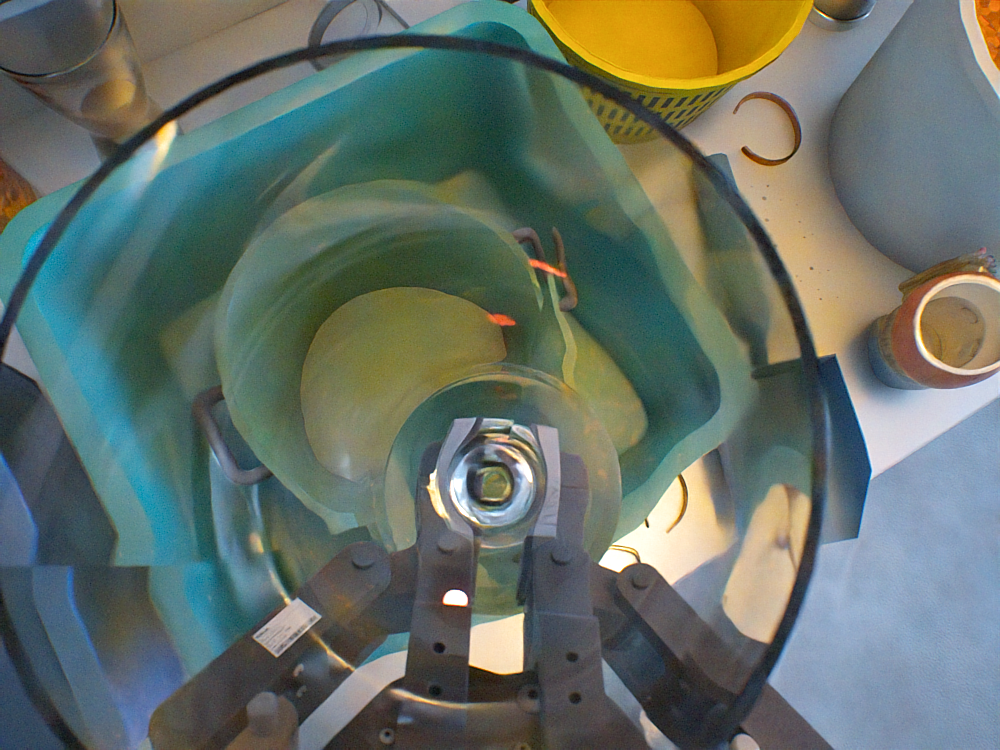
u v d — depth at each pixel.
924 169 0.545
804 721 0.143
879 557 1.456
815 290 0.638
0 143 0.621
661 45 0.677
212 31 0.650
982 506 1.490
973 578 1.459
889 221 0.611
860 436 0.568
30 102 0.616
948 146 0.513
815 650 1.411
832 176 0.659
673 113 0.592
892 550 1.461
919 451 1.506
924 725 1.395
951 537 1.473
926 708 1.402
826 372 0.598
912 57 0.529
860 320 0.635
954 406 0.624
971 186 0.519
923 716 1.398
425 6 0.673
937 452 1.508
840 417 0.588
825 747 0.139
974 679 1.418
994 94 0.454
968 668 1.422
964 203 0.536
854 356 0.628
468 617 0.150
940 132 0.515
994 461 1.512
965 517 1.483
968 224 0.550
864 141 0.600
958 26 0.466
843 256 0.647
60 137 0.626
